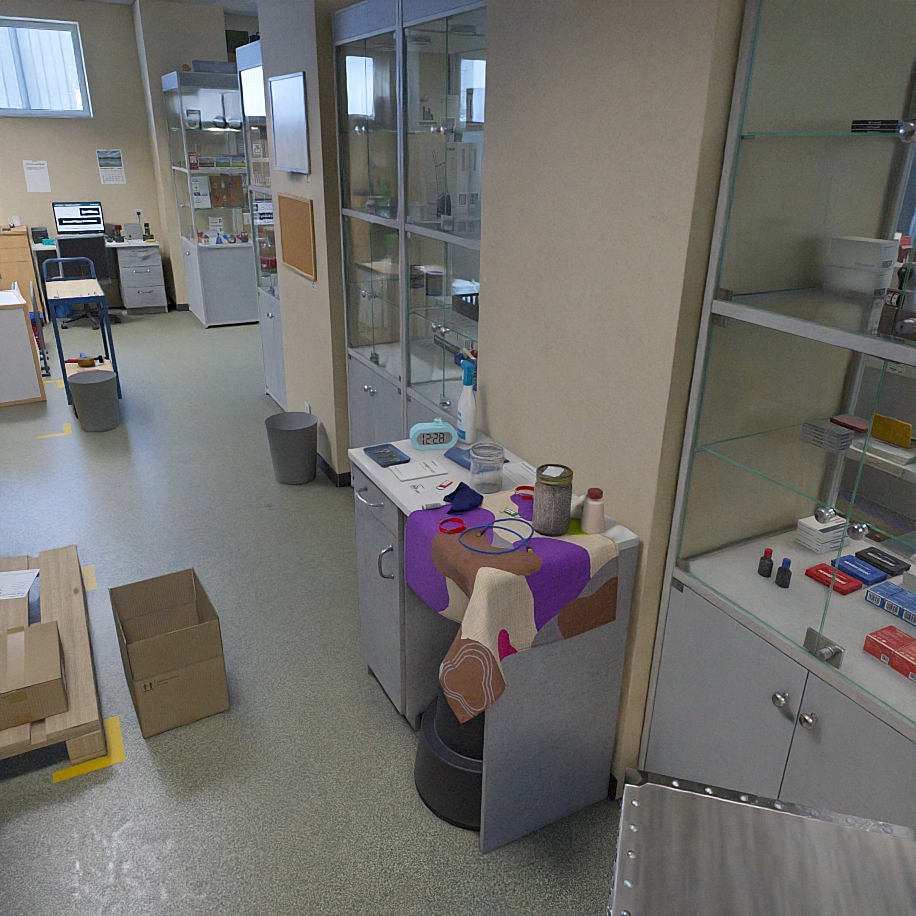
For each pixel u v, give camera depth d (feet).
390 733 8.114
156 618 8.827
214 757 7.757
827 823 3.071
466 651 5.570
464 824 6.977
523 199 7.004
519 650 6.038
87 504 12.946
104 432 16.045
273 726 8.178
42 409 17.291
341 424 13.359
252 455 15.044
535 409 7.431
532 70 6.553
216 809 7.162
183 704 8.056
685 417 5.916
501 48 6.908
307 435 13.524
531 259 7.054
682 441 5.997
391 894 6.392
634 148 5.616
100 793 7.310
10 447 15.198
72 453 14.973
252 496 13.346
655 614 6.613
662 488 6.080
